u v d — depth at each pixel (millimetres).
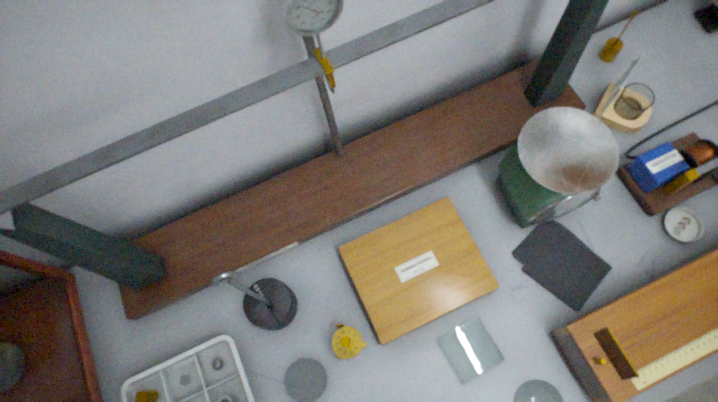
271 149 845
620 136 878
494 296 791
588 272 789
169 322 818
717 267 695
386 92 846
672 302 682
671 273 697
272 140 821
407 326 750
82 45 502
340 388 758
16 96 520
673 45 940
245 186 920
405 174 854
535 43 926
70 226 609
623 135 878
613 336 644
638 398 719
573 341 682
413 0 666
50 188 501
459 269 776
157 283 816
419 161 861
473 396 738
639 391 644
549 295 784
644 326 673
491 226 835
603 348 665
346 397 752
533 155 692
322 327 795
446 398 740
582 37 713
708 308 675
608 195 839
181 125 517
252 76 658
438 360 761
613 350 650
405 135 882
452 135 875
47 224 566
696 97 895
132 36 519
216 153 782
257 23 580
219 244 833
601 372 656
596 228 819
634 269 789
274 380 770
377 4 642
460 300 758
